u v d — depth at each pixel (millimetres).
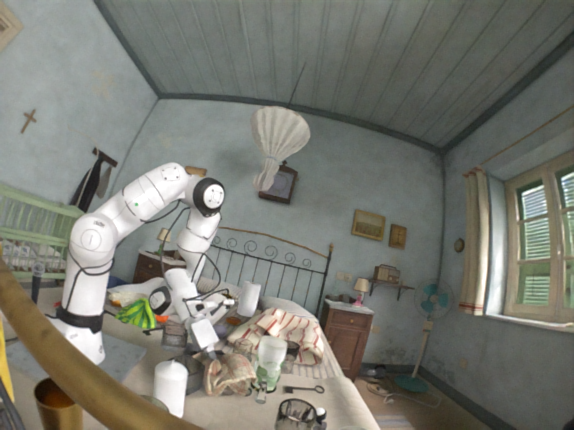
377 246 2093
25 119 731
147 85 2069
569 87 563
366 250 2079
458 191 1994
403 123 2142
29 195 950
